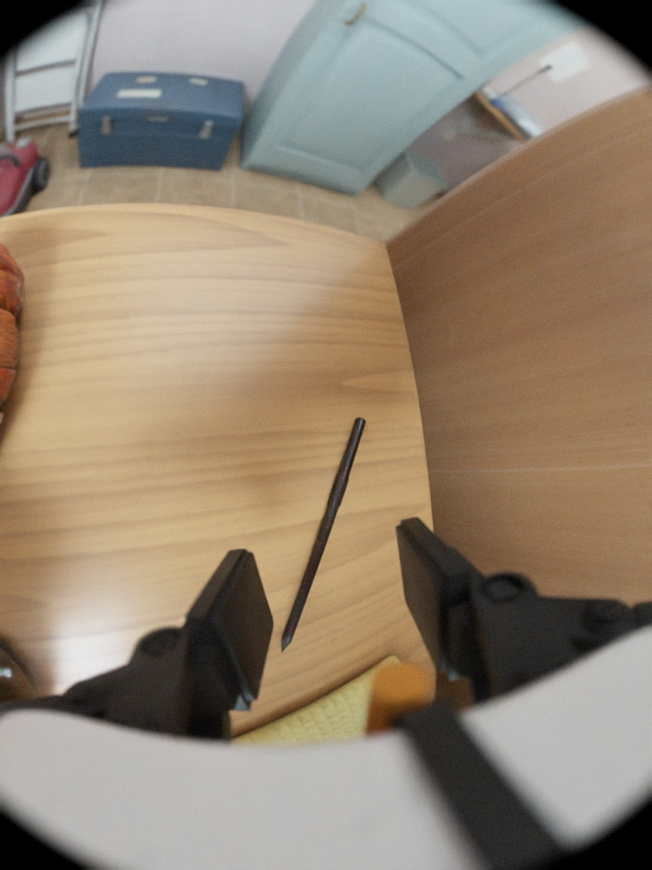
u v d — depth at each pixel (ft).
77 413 0.332
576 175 0.338
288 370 0.485
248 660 0.206
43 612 0.271
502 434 0.641
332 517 0.476
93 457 0.339
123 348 0.367
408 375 0.610
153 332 0.388
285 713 0.416
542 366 0.534
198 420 0.412
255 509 0.440
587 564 0.455
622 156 0.229
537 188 0.427
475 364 0.684
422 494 0.600
